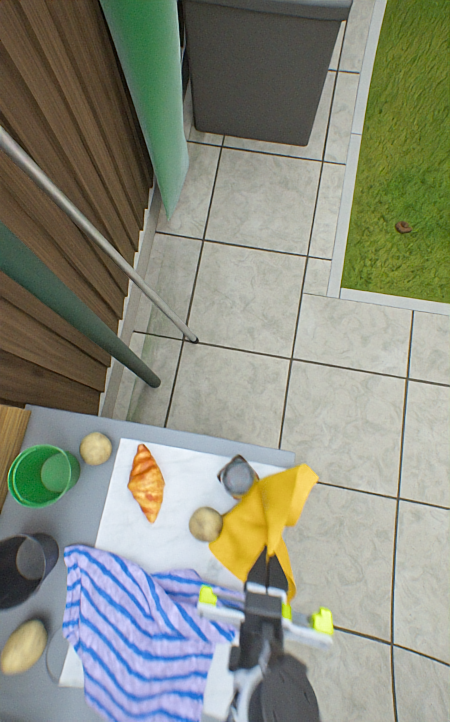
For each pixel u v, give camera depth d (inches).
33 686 28.14
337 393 65.69
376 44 79.27
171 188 62.07
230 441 31.10
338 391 65.76
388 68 78.24
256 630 18.70
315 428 64.54
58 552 29.49
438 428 64.41
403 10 80.31
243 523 28.19
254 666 18.76
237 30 57.84
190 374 66.68
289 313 68.69
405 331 67.71
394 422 64.63
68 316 30.01
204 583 27.91
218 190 73.74
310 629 20.95
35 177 28.85
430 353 66.91
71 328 45.87
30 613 28.91
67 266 42.90
